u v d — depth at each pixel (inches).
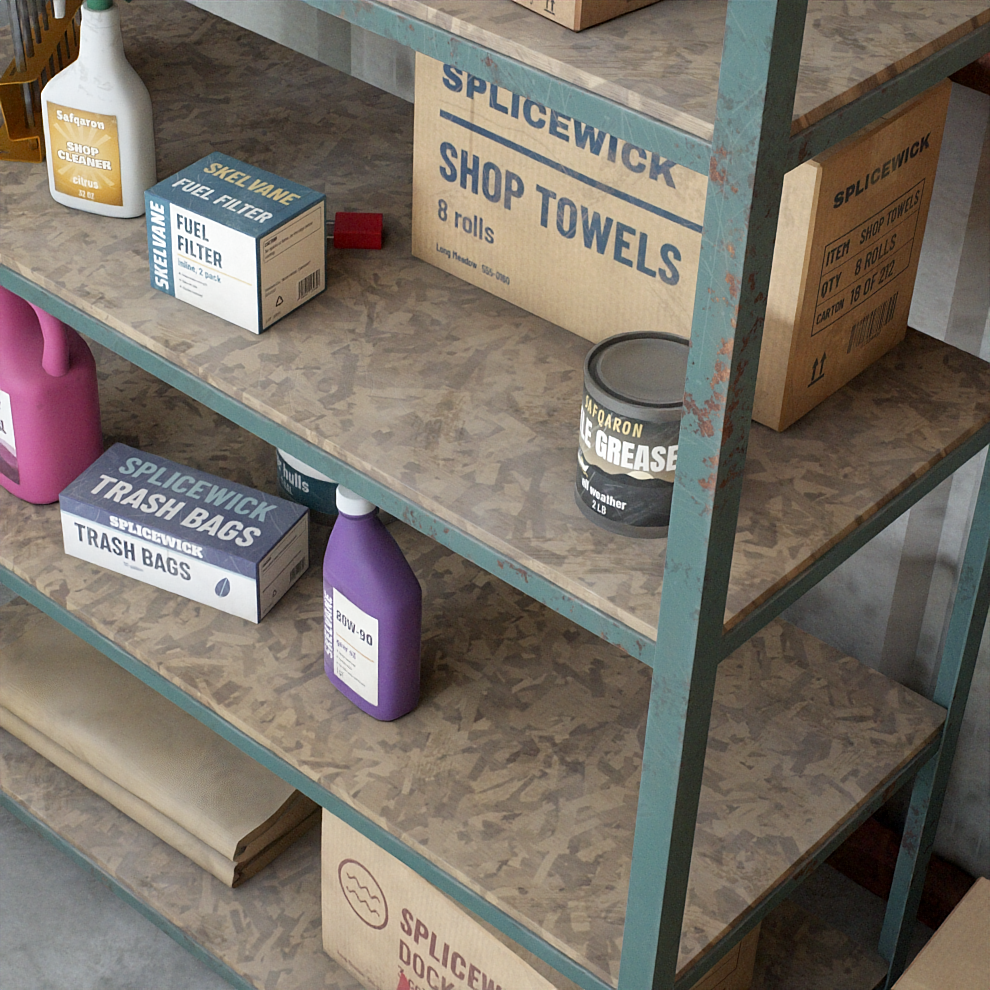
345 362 73.74
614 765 80.94
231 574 85.71
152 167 80.55
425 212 77.75
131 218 80.95
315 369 73.34
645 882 68.59
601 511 66.60
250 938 92.97
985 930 79.20
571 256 73.60
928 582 95.68
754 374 57.15
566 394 72.65
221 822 93.87
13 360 88.87
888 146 67.94
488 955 81.79
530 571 65.84
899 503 69.56
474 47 57.26
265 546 85.64
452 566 90.00
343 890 88.54
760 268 54.80
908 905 89.48
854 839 104.67
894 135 67.96
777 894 76.92
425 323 75.86
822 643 86.90
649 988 71.09
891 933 92.53
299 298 76.07
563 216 72.98
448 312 76.48
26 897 100.58
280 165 84.58
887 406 72.73
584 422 65.83
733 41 51.09
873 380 73.95
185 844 95.54
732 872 76.83
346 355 74.08
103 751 96.84
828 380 72.21
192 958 98.02
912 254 73.15
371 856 85.64
